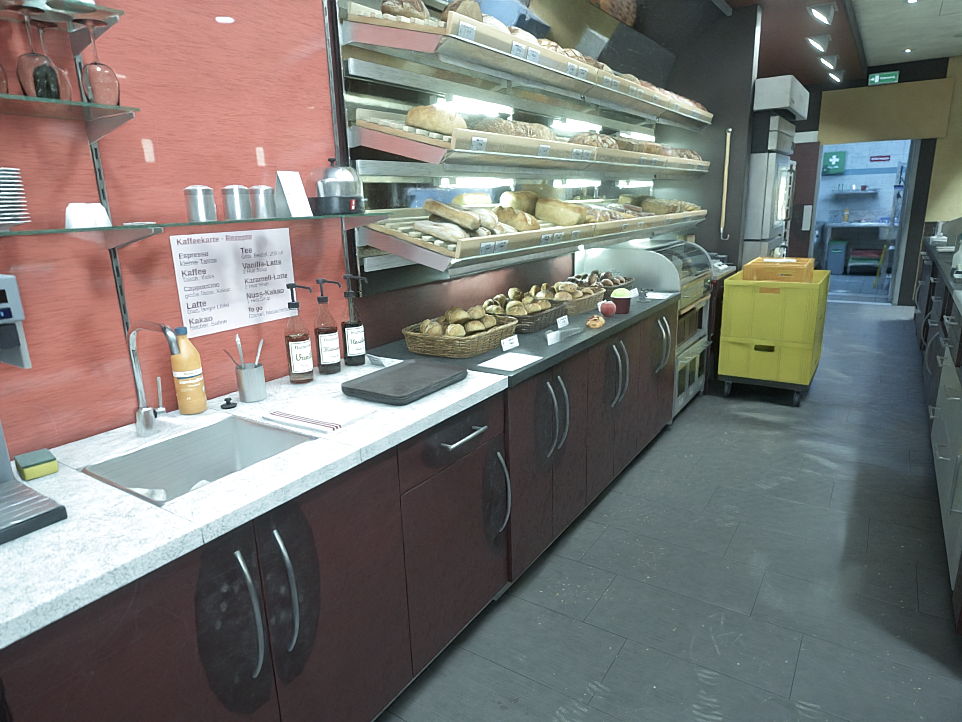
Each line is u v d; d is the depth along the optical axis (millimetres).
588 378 2627
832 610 2195
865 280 9998
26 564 1027
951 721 1725
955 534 2113
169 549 1088
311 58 2069
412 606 1762
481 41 2064
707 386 4563
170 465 1586
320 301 2061
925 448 3525
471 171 2202
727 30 4493
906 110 7290
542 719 1776
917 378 4814
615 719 1768
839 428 3860
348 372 2138
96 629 1016
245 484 1298
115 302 1629
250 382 1823
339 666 1529
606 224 3124
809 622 2138
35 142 1437
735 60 4510
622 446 3105
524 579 2431
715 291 4366
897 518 2791
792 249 8240
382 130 2163
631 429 3195
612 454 2994
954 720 1728
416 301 2695
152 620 1097
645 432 3407
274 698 1361
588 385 2636
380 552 1612
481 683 1915
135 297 1672
